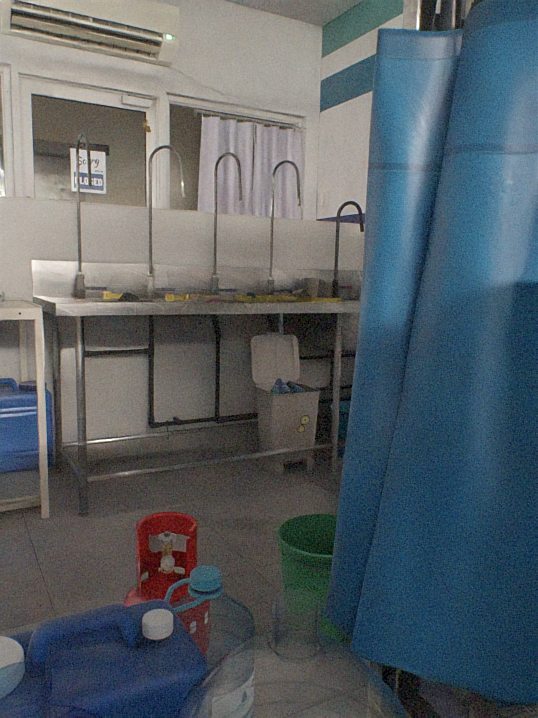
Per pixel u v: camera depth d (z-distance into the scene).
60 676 0.737
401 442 0.974
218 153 4.232
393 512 0.988
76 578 1.792
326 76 4.555
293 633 1.527
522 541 0.892
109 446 2.885
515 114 0.823
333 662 1.428
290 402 2.733
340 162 4.451
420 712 1.068
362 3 4.134
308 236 3.265
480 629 0.931
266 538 2.095
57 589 1.728
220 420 2.981
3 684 0.689
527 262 0.847
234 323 3.119
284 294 3.013
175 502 2.406
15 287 2.584
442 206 0.897
